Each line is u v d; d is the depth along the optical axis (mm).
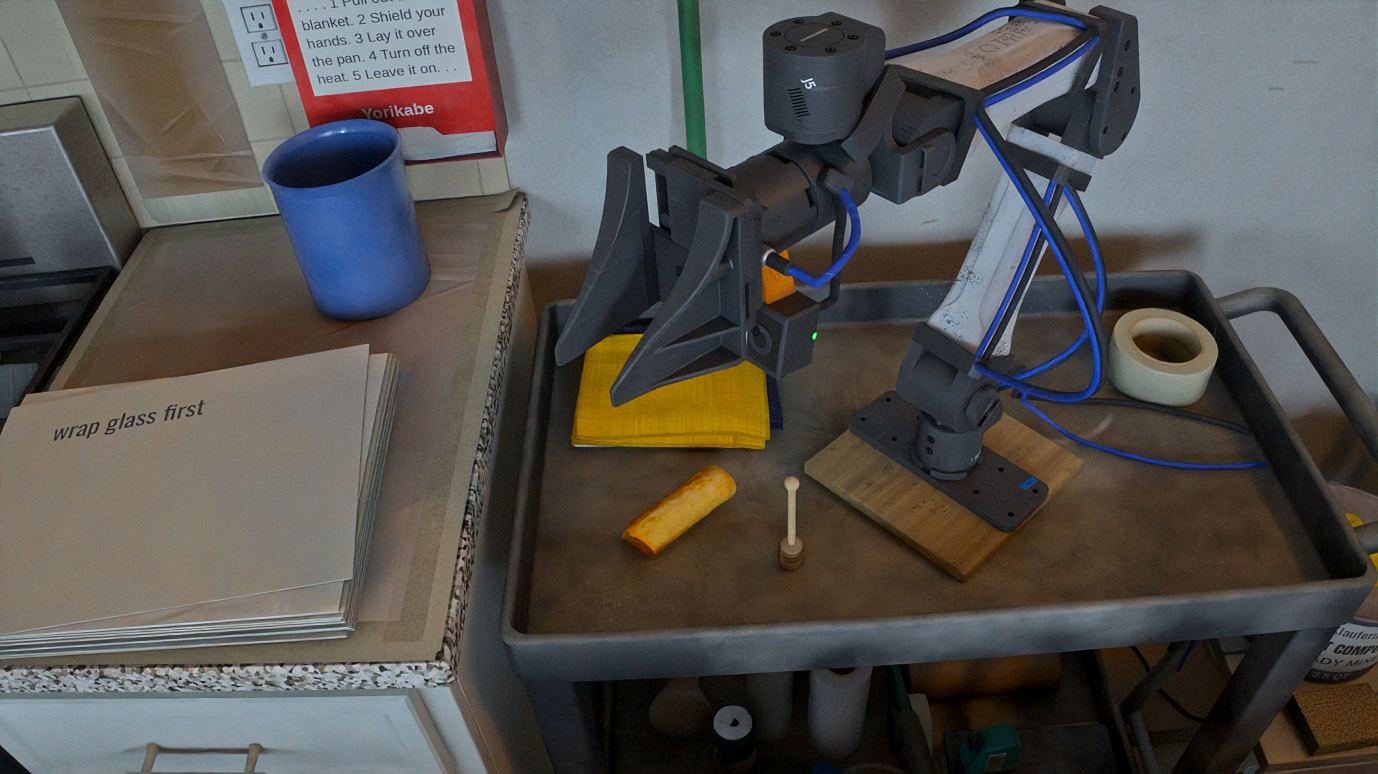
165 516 796
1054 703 1505
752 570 926
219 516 793
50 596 741
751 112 1120
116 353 1007
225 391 903
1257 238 1247
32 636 720
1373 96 1103
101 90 1054
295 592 736
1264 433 982
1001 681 1478
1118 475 981
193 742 822
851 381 1099
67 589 745
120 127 1088
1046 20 704
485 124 1046
